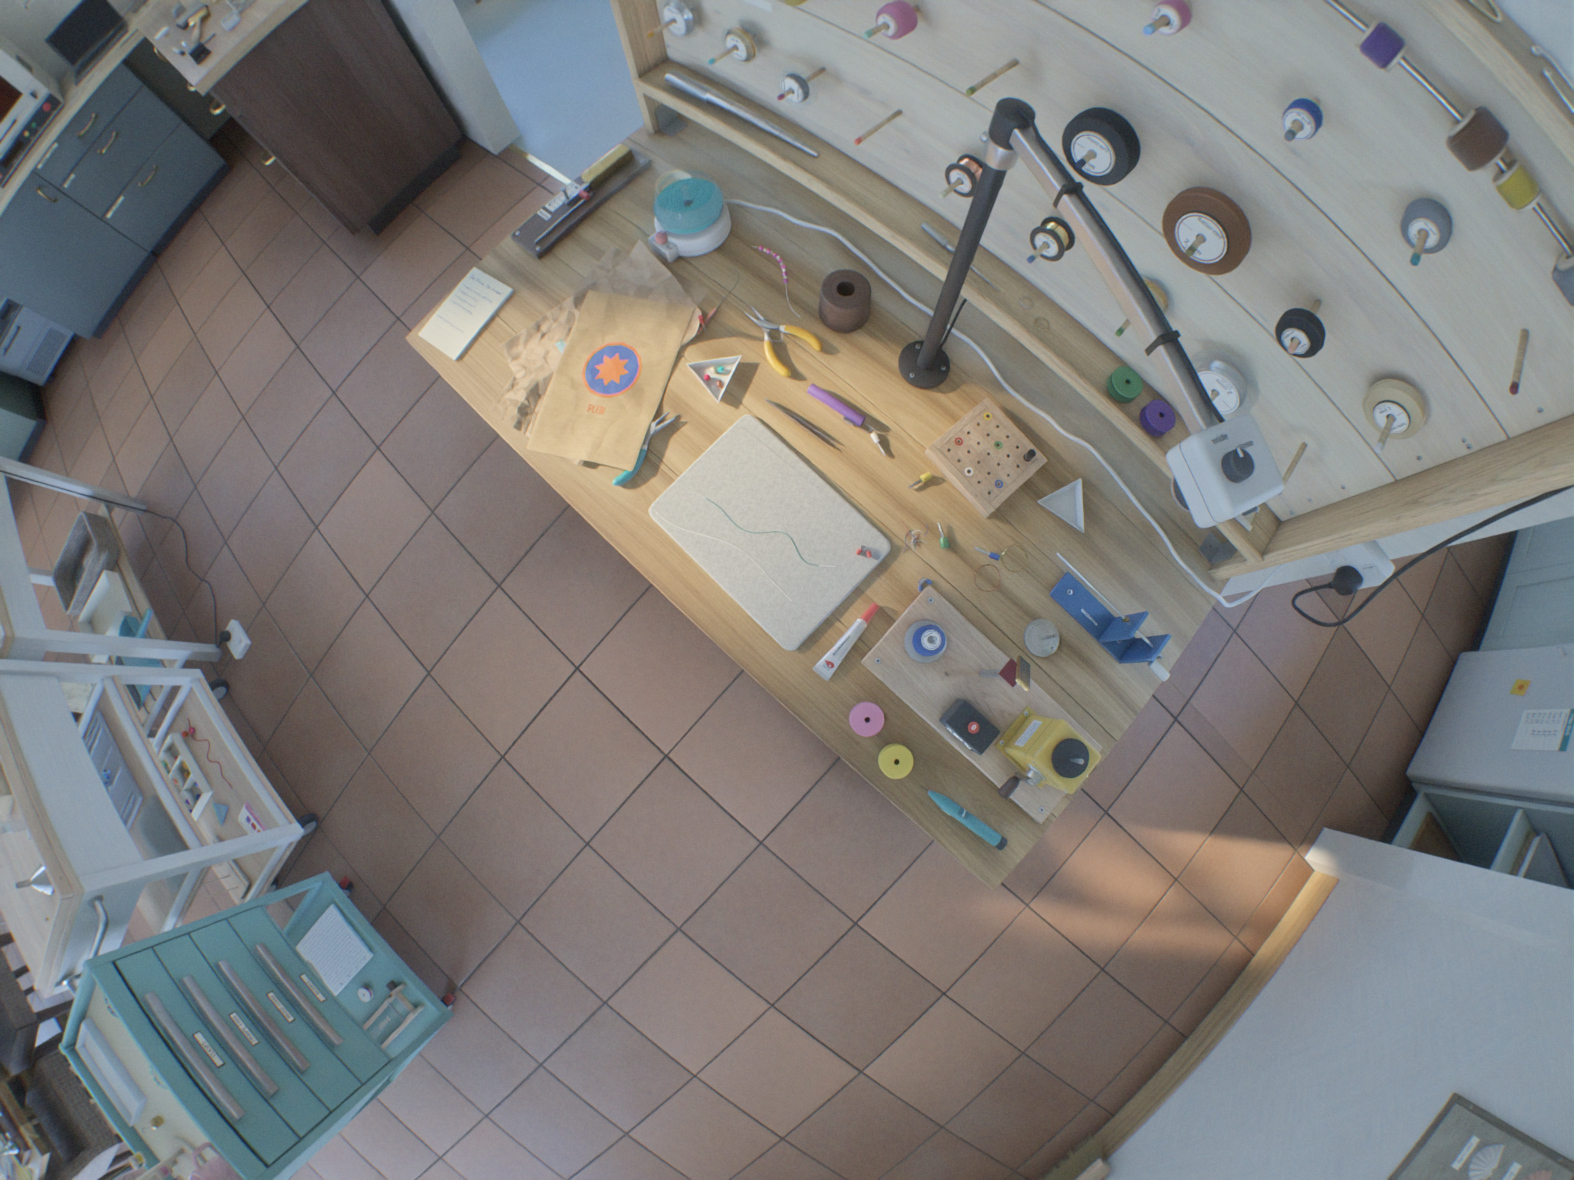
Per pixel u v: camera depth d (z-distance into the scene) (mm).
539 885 1507
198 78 811
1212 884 1500
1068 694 804
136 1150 571
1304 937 1365
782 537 817
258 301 1698
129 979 669
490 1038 1457
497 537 1599
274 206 1748
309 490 1618
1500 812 1116
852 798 1532
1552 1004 590
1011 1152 1420
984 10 422
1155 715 1550
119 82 1032
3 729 682
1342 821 1511
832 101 666
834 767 1540
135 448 1647
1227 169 400
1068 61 418
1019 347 852
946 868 1513
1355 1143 782
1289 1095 1027
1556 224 198
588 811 1528
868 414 841
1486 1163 489
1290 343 425
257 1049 812
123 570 1414
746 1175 1416
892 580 818
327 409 1645
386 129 1414
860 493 830
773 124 736
